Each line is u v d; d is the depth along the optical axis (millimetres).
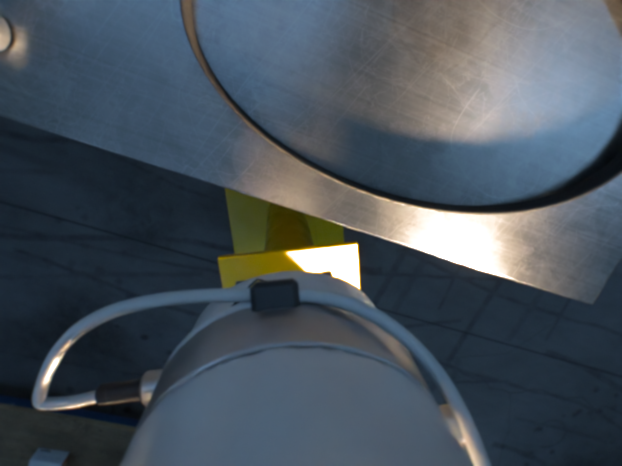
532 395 1602
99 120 341
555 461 1727
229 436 58
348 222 392
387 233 400
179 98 342
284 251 590
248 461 53
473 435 86
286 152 344
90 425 1199
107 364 1364
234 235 1259
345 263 605
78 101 334
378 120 365
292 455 53
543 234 418
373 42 344
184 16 305
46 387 118
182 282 1301
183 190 1212
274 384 67
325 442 55
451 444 66
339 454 53
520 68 364
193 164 360
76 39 321
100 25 319
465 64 358
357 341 84
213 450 56
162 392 81
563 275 436
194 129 351
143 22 322
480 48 355
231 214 1237
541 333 1513
